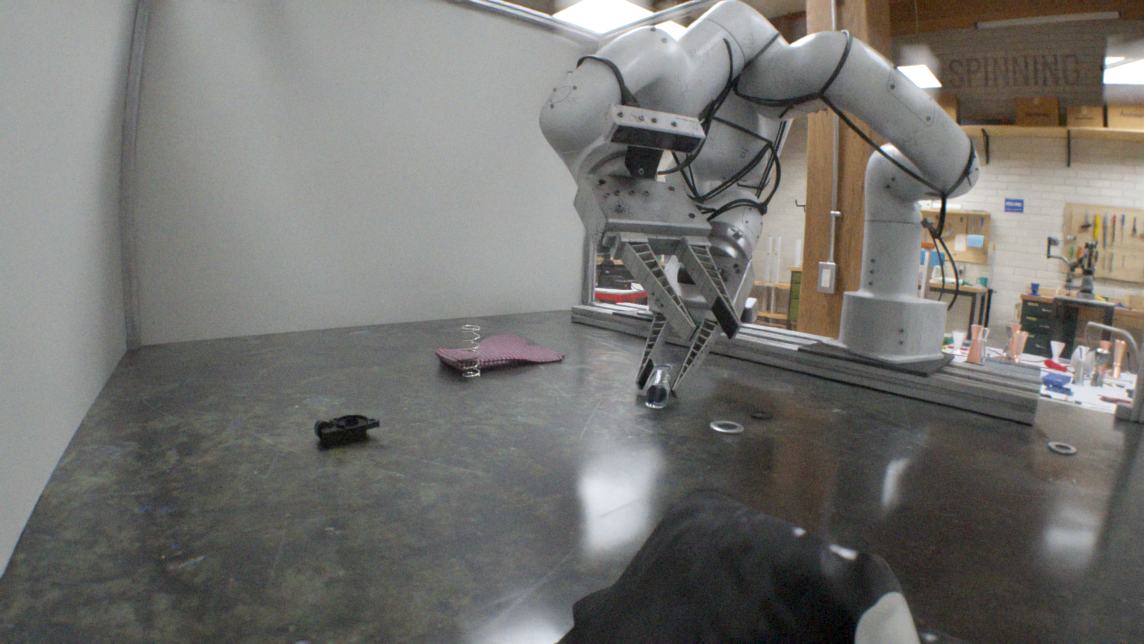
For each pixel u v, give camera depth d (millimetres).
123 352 575
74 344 342
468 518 286
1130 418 443
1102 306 2648
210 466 307
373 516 277
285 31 700
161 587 180
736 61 513
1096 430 421
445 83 912
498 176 1027
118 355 538
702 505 196
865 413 500
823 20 1784
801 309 2044
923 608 199
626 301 4650
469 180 987
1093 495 284
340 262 849
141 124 586
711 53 498
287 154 752
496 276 1065
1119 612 163
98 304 444
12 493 179
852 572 115
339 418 391
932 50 4318
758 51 517
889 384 579
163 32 572
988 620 182
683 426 458
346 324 874
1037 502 286
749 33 503
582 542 269
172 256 657
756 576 142
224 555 215
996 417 479
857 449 403
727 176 642
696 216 454
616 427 451
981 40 3902
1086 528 243
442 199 957
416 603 207
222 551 218
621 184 459
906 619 104
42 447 238
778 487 337
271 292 776
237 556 217
